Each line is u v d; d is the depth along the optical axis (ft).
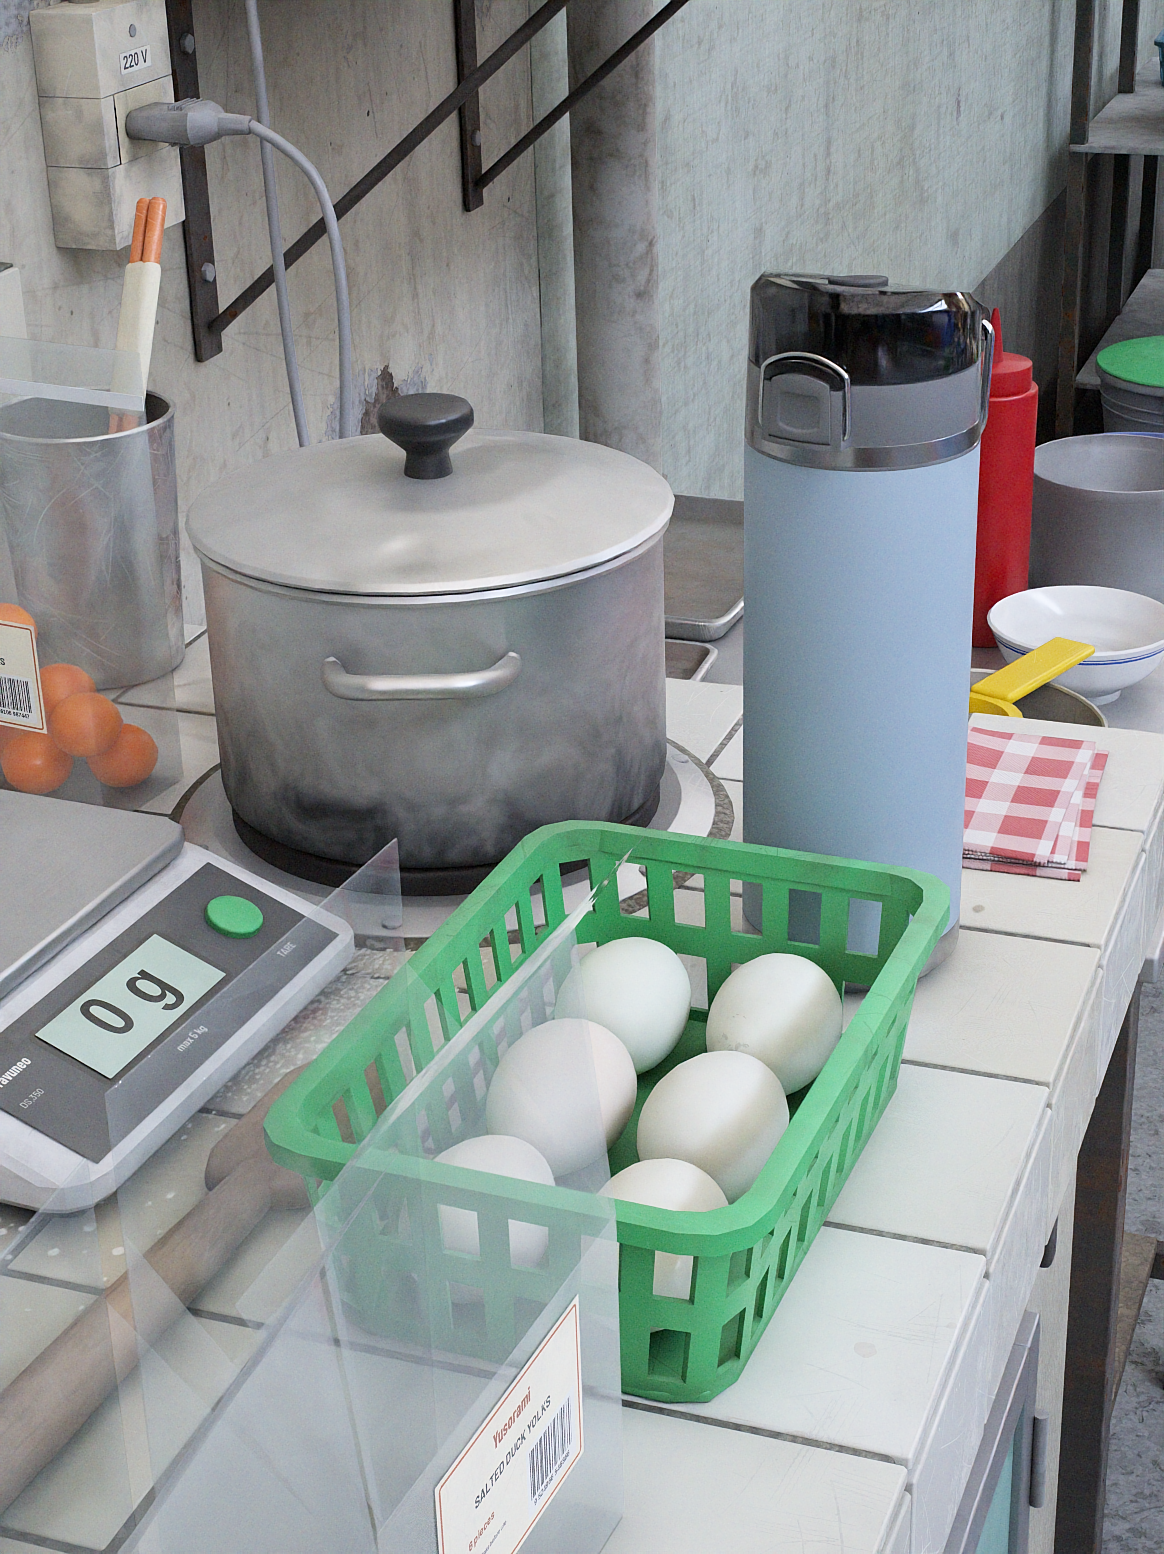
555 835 2.921
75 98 4.094
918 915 2.713
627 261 6.106
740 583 5.558
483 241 5.934
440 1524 1.841
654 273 6.172
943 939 3.021
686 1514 2.213
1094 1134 4.236
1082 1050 3.021
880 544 2.765
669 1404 2.350
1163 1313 6.805
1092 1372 4.428
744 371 8.063
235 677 3.236
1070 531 5.306
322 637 3.101
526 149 5.727
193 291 4.645
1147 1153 7.500
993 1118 2.772
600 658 3.184
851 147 8.979
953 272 10.814
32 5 4.070
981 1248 2.560
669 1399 2.346
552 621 3.113
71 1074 2.708
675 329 7.356
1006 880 3.279
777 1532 2.189
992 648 5.209
